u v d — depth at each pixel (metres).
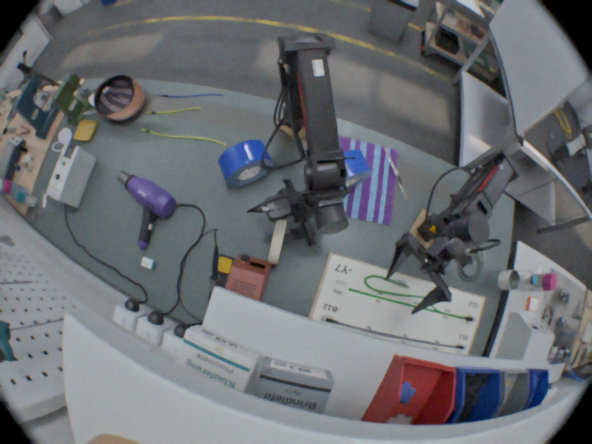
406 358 0.326
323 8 1.994
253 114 0.839
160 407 0.085
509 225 0.782
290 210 0.562
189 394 0.087
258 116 0.838
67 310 0.364
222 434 0.084
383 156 0.812
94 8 2.273
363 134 0.828
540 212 1.451
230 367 0.319
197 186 0.804
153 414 0.084
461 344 0.696
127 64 1.918
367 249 0.773
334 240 0.778
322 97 0.422
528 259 0.761
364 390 0.351
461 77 1.644
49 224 0.789
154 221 0.783
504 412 0.304
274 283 0.760
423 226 0.732
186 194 0.800
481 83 1.619
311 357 0.361
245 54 1.887
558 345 0.673
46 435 0.083
